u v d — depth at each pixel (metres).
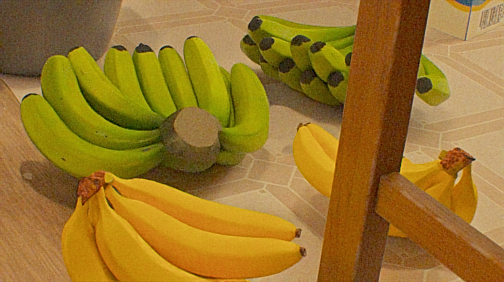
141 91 1.088
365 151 0.720
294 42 1.174
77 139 0.975
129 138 0.974
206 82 1.090
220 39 1.413
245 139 1.022
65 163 0.962
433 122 1.240
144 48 1.100
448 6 1.516
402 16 0.663
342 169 0.748
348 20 1.539
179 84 1.100
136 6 1.502
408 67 0.689
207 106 1.052
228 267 0.820
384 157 0.717
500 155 1.177
